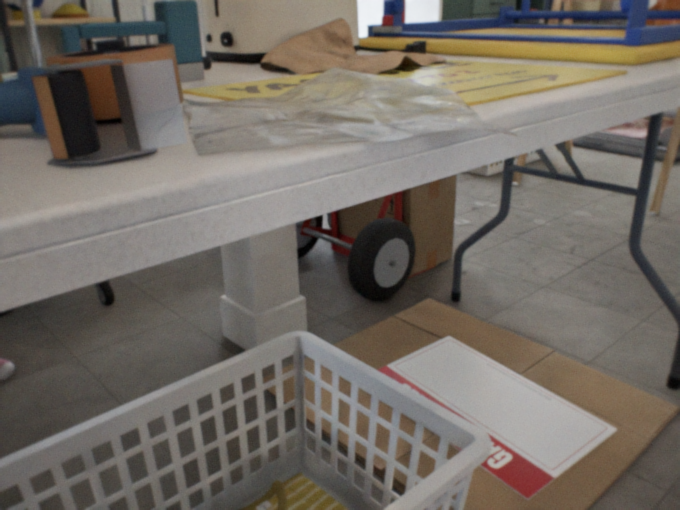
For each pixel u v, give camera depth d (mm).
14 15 2903
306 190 407
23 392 1438
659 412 1308
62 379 1485
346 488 1098
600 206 2625
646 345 1576
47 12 3263
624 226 2392
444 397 1347
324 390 1391
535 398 1344
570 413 1298
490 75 751
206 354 1578
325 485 1137
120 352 1596
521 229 2383
